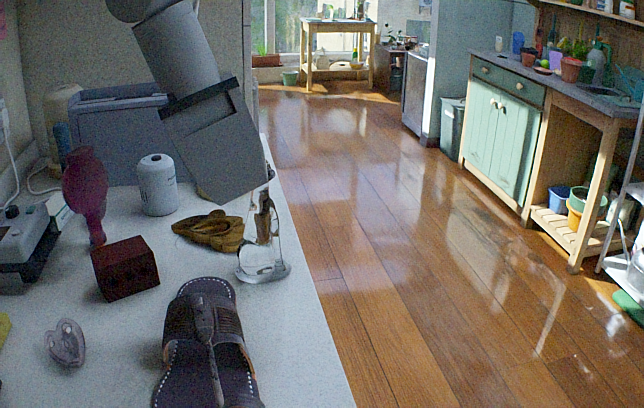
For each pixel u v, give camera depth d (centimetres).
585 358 153.3
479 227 240.6
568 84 195.4
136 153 78.1
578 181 235.7
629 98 175.8
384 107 433.5
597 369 147.4
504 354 158.9
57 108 77.2
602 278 198.6
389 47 476.6
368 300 187.6
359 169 302.5
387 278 200.9
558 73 212.5
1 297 50.7
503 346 162.6
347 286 195.6
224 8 90.2
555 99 201.0
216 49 94.3
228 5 90.0
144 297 53.7
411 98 360.1
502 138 250.6
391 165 309.8
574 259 198.7
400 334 170.0
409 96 363.5
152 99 74.3
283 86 499.4
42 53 83.5
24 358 42.1
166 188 69.5
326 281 198.3
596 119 174.5
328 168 302.7
